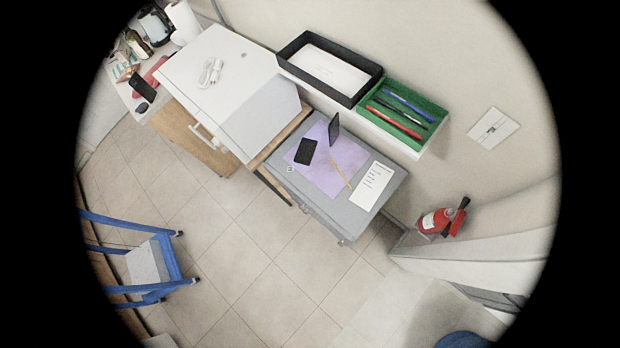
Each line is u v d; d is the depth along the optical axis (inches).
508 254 14.54
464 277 24.93
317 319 54.04
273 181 49.19
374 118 19.74
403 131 19.79
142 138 81.25
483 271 19.29
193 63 30.67
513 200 19.95
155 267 50.19
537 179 17.03
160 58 41.69
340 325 53.00
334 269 58.04
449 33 14.01
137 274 49.89
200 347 53.46
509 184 20.36
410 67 18.95
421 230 35.60
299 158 34.99
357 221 31.35
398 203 47.77
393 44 18.25
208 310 57.02
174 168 74.40
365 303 54.29
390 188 32.55
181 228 66.33
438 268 30.47
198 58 30.94
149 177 74.32
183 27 34.54
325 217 32.08
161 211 69.10
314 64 23.44
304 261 59.52
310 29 24.01
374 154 34.72
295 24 25.01
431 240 35.11
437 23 14.05
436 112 19.98
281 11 24.65
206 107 27.14
